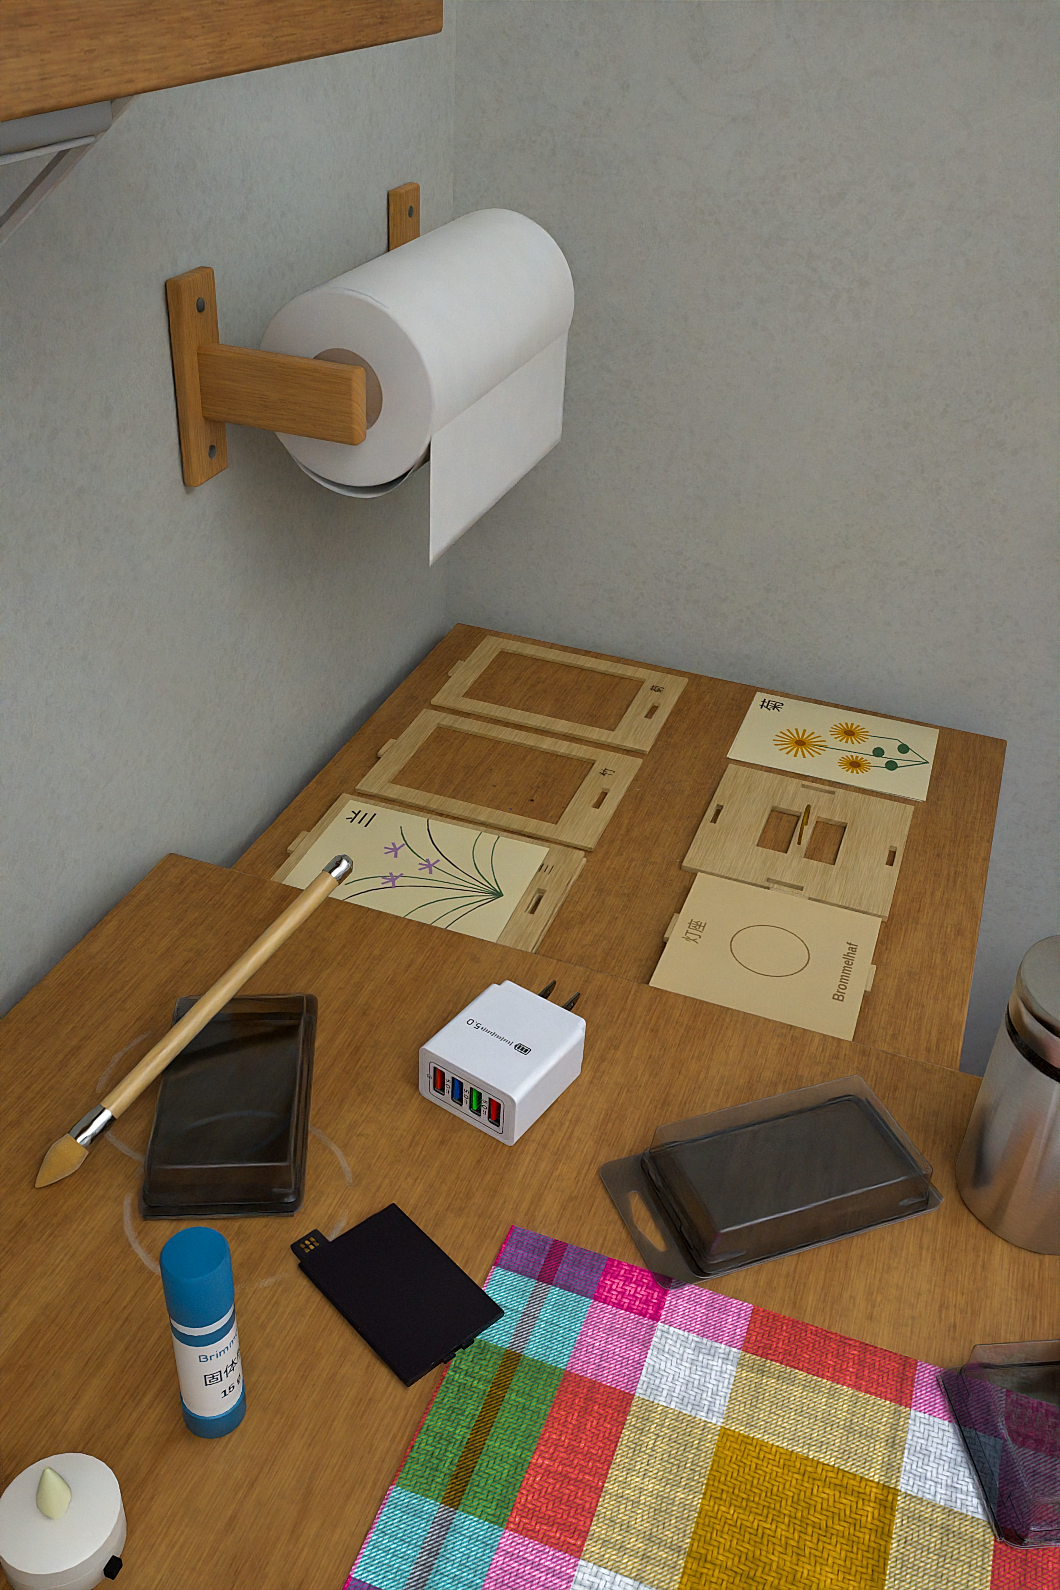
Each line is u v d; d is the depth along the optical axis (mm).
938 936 775
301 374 650
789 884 803
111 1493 424
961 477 903
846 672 1001
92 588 643
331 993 640
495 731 928
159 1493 443
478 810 850
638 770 902
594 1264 522
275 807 883
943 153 811
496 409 747
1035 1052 498
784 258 872
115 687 680
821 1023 691
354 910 691
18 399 565
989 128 797
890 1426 473
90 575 639
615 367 945
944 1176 567
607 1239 533
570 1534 437
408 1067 603
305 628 864
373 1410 470
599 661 1016
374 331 650
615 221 896
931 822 868
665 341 924
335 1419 467
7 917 640
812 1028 688
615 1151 570
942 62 788
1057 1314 514
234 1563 426
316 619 876
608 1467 456
